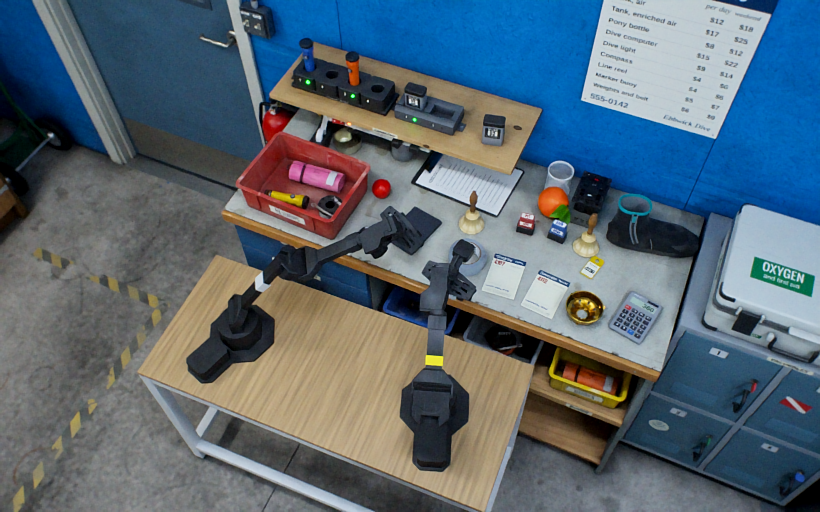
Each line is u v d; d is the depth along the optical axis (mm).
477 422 2196
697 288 2192
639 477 2832
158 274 3410
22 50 3399
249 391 2266
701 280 2208
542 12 2067
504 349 2535
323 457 2898
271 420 2211
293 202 2415
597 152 2377
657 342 2131
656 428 2634
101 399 3055
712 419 2433
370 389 2263
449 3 2179
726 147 2150
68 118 3706
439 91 2386
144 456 2912
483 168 2519
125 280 3393
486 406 2225
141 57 3178
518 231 2359
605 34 2027
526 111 2327
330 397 2250
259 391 2266
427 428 2132
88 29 3187
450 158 2548
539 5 2054
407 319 2552
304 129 2646
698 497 2785
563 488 2813
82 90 3409
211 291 2478
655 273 2267
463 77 2377
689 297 2175
